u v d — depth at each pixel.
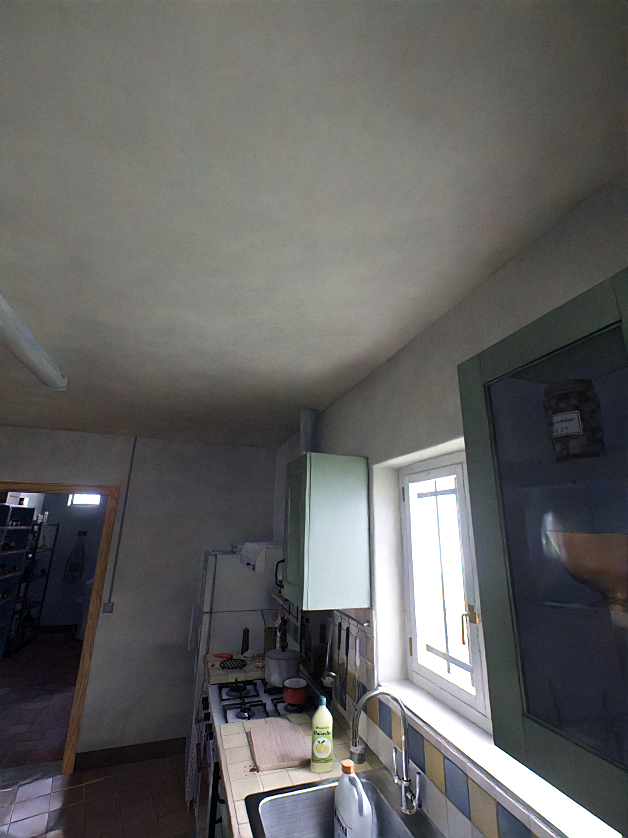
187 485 3.588
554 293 0.989
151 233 1.069
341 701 1.711
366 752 1.552
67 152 0.840
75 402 2.581
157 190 0.931
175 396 2.422
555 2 0.588
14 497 4.943
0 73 0.694
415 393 1.567
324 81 0.697
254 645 2.836
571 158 0.832
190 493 3.577
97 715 2.924
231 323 1.537
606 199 0.884
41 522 5.664
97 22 0.621
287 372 2.013
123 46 0.652
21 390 2.365
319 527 1.732
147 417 2.910
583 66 0.668
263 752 1.504
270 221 1.019
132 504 3.391
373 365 1.907
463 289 1.292
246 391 2.309
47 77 0.699
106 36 0.639
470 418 0.765
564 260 0.972
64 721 3.508
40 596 6.366
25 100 0.738
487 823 0.992
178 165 0.866
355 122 0.767
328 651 1.943
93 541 6.824
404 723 1.295
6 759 2.932
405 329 1.558
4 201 0.972
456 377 1.329
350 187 0.913
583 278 0.917
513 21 0.610
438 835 1.134
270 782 1.359
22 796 2.538
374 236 1.065
